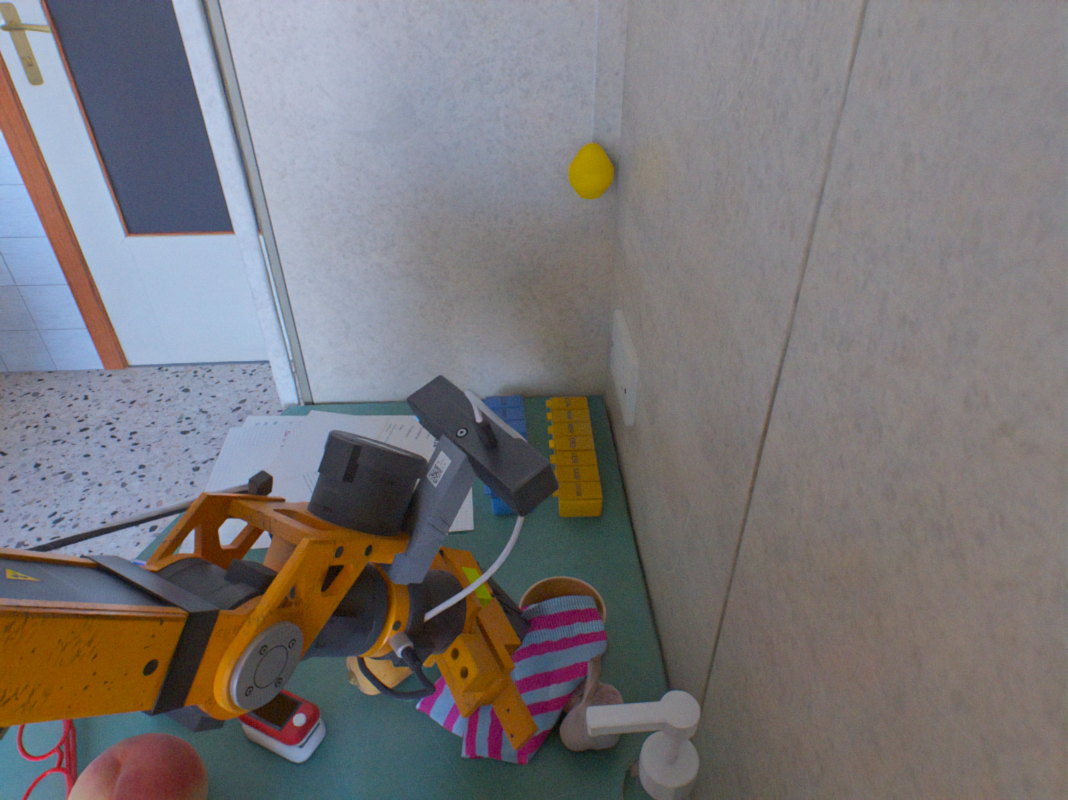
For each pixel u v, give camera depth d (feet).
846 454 0.880
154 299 7.004
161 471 6.062
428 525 1.414
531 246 2.686
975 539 0.639
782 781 1.136
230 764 1.751
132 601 0.914
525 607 1.932
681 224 1.656
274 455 2.714
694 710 1.228
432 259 2.690
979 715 0.642
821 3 0.905
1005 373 0.593
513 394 3.081
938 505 0.693
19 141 6.018
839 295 0.884
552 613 1.857
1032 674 0.574
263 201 2.532
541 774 1.734
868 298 0.813
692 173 1.545
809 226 0.966
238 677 1.012
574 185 2.396
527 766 1.750
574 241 2.686
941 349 0.680
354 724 1.838
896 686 0.782
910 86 0.716
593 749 1.786
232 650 1.015
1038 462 0.560
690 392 1.628
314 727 1.744
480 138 2.442
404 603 1.430
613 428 2.867
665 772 1.303
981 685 0.638
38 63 5.735
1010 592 0.596
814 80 0.933
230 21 2.187
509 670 1.512
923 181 0.699
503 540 2.373
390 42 2.251
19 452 6.264
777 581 1.127
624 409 2.395
